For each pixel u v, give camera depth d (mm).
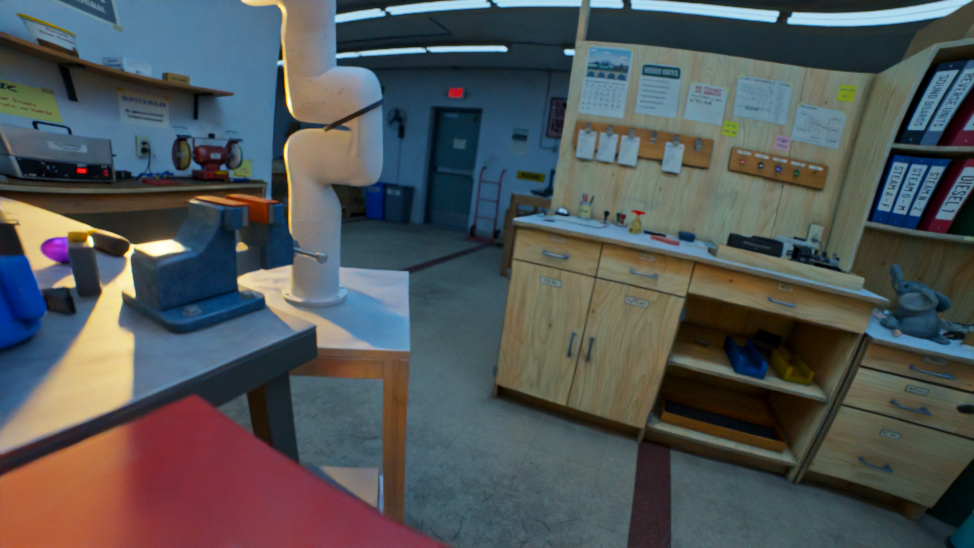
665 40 3458
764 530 1170
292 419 442
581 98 1994
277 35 2420
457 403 1814
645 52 1812
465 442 1548
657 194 1961
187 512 142
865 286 1628
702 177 1853
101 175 1375
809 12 2146
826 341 1437
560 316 1651
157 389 260
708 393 1959
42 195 1163
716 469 1504
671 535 1156
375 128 592
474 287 3641
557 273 1615
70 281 417
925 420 1160
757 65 1618
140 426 182
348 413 1607
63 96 1500
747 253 1325
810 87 1545
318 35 495
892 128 1263
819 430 1351
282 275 797
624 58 1859
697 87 1757
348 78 530
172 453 170
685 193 1905
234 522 143
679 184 1906
